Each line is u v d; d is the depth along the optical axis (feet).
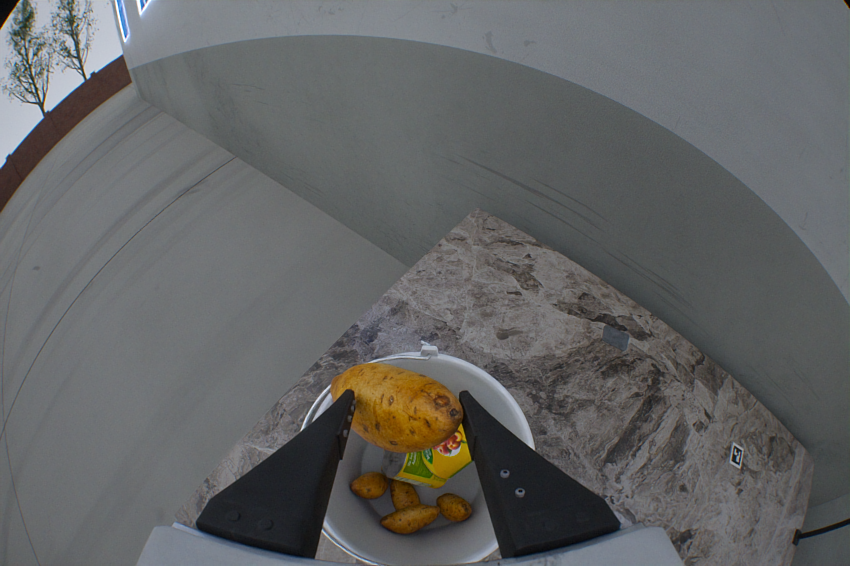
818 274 1.191
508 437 0.408
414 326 2.618
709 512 1.605
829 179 0.770
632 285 2.958
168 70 7.780
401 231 5.239
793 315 1.573
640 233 2.529
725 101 1.233
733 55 0.940
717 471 1.809
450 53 2.475
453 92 2.808
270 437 2.047
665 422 2.136
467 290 2.831
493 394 1.470
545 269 2.999
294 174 6.425
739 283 1.971
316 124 4.624
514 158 2.951
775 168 1.188
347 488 1.579
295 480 0.297
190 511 1.609
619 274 2.998
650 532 0.202
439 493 1.895
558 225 3.159
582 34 1.653
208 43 4.723
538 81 2.201
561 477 0.316
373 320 2.636
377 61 3.020
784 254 1.451
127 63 15.107
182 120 10.608
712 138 1.501
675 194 2.038
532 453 0.368
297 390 2.270
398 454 1.615
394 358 1.445
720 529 1.476
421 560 1.097
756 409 2.084
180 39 5.386
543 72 2.110
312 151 5.289
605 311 2.751
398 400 0.506
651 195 2.215
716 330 2.425
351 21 2.724
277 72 4.194
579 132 2.307
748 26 0.673
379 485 1.691
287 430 2.091
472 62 2.427
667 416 2.164
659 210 2.243
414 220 4.795
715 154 1.559
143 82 13.200
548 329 2.634
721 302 2.227
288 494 0.273
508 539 0.246
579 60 1.837
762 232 1.556
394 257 6.006
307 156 5.528
